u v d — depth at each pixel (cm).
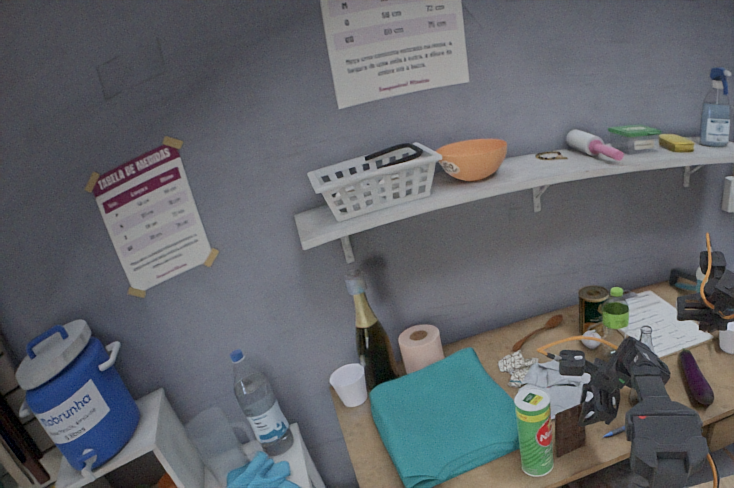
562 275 148.2
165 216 86.6
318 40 77.4
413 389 126.7
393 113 96.7
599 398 99.7
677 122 126.4
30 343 75.2
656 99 119.0
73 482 91.3
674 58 111.2
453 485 111.1
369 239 115.6
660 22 102.1
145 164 76.5
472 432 118.8
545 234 136.4
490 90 101.9
